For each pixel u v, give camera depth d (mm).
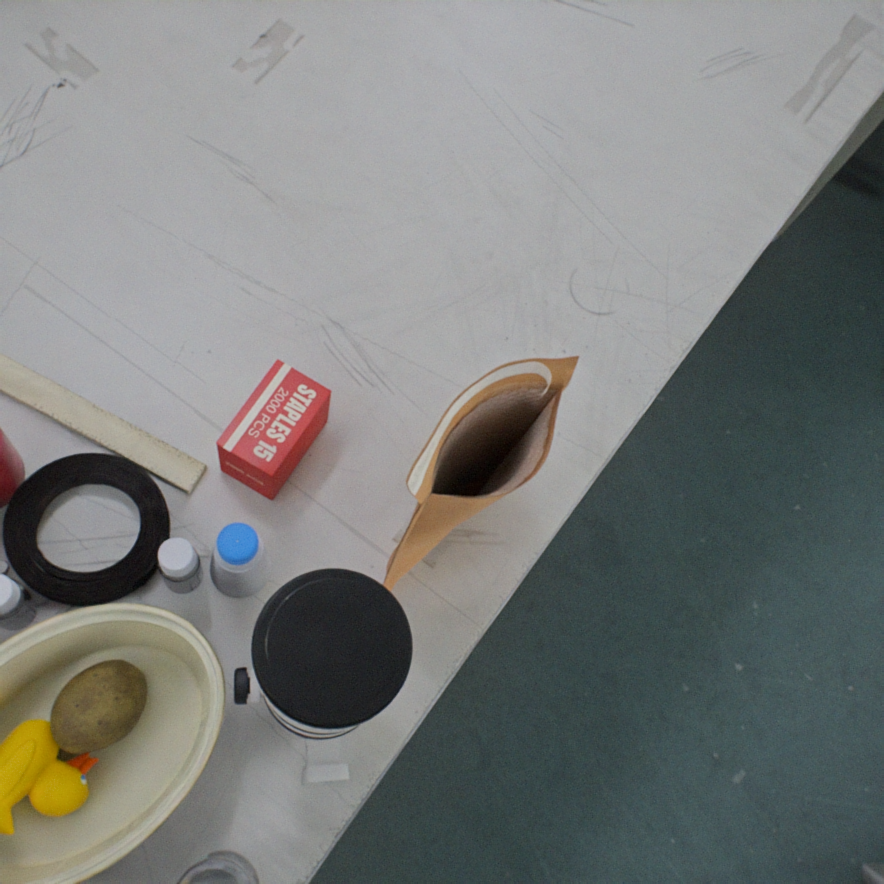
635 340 1229
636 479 1957
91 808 978
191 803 996
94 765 990
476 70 1327
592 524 1915
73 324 1140
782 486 1993
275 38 1301
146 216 1196
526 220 1264
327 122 1271
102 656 1022
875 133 2301
